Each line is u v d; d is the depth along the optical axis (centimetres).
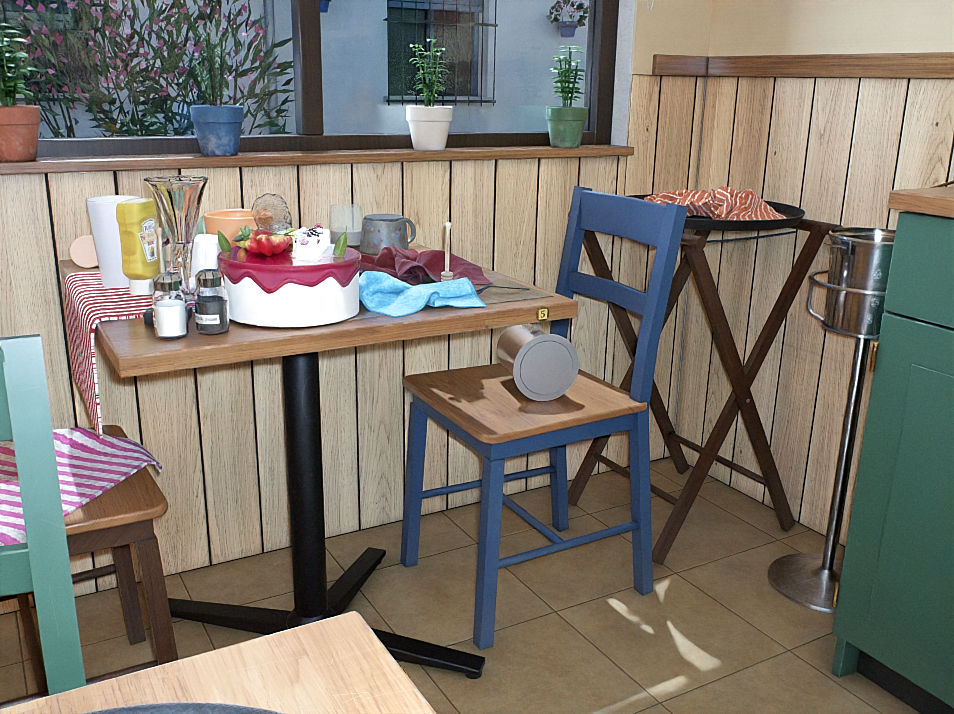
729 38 229.2
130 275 138.0
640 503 189.0
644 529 191.6
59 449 150.9
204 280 118.5
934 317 140.7
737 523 230.1
